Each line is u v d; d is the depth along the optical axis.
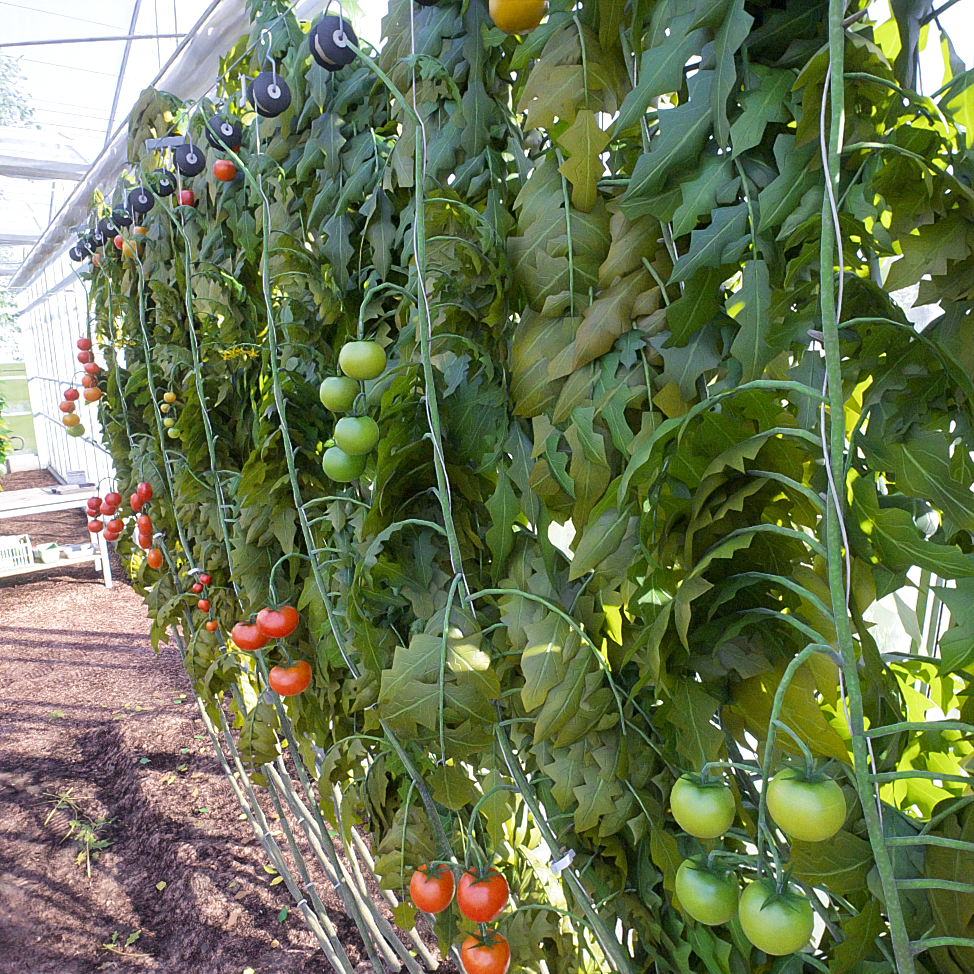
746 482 0.599
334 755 1.233
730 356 0.920
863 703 0.700
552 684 0.763
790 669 0.466
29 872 2.170
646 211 0.724
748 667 0.665
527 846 1.342
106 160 3.208
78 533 6.121
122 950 1.877
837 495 0.483
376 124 1.238
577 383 0.818
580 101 0.790
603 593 0.857
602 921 0.911
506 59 0.986
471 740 0.768
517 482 0.919
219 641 1.923
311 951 1.780
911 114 0.475
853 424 0.790
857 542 0.595
